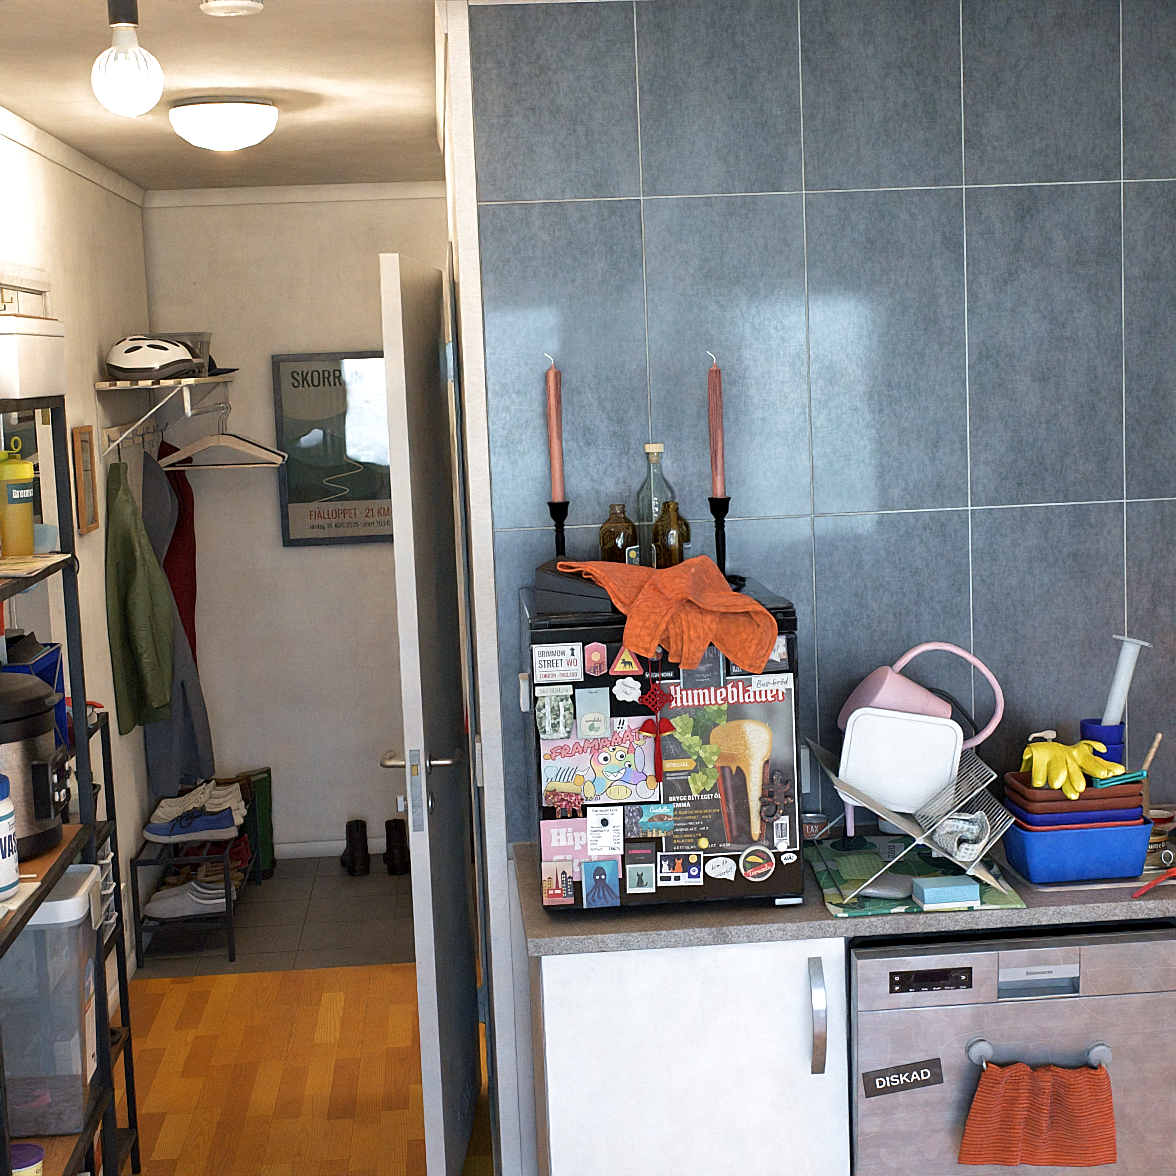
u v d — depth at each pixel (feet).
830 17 11.894
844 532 12.266
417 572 13.121
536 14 11.758
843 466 12.218
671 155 11.915
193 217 23.227
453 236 14.116
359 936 20.746
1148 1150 10.701
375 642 23.976
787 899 10.684
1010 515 12.336
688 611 10.371
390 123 17.598
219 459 23.576
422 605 13.334
